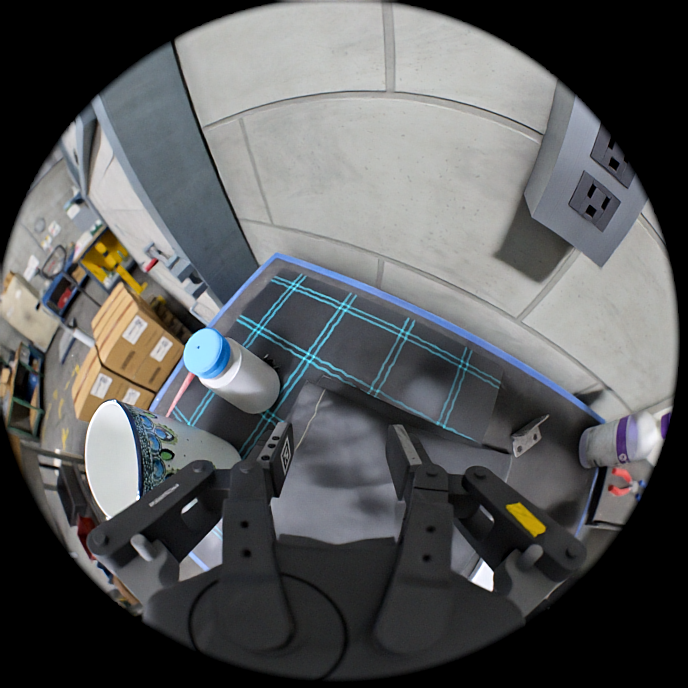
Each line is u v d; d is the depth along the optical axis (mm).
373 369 239
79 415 583
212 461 135
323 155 184
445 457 179
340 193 222
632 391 102
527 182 98
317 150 181
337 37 53
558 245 116
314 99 123
